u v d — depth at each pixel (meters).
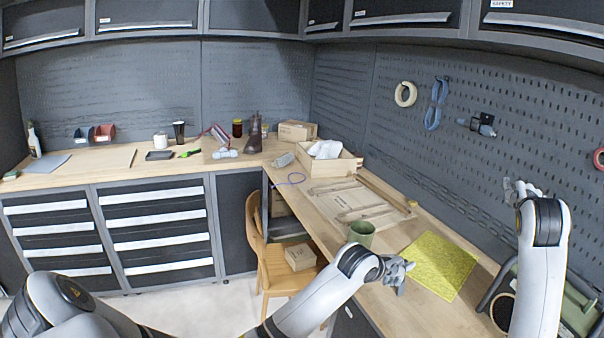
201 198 1.422
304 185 1.190
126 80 1.422
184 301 1.559
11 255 0.985
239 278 1.829
